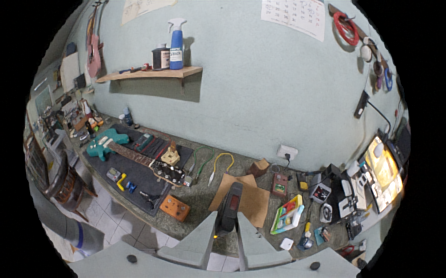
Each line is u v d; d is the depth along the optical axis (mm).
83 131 779
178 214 431
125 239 737
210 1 279
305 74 388
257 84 502
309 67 360
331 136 501
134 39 455
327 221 379
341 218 317
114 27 368
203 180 628
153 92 690
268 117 587
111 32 396
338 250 357
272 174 694
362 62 162
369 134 336
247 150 766
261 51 399
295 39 306
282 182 612
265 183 642
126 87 719
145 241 805
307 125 531
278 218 442
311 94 430
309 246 295
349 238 234
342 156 532
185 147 794
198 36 419
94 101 998
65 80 503
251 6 264
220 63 487
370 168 321
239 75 501
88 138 720
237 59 455
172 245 849
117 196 458
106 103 927
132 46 490
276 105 533
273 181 628
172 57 389
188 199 536
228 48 431
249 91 536
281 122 578
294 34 292
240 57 445
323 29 201
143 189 527
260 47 389
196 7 310
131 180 548
